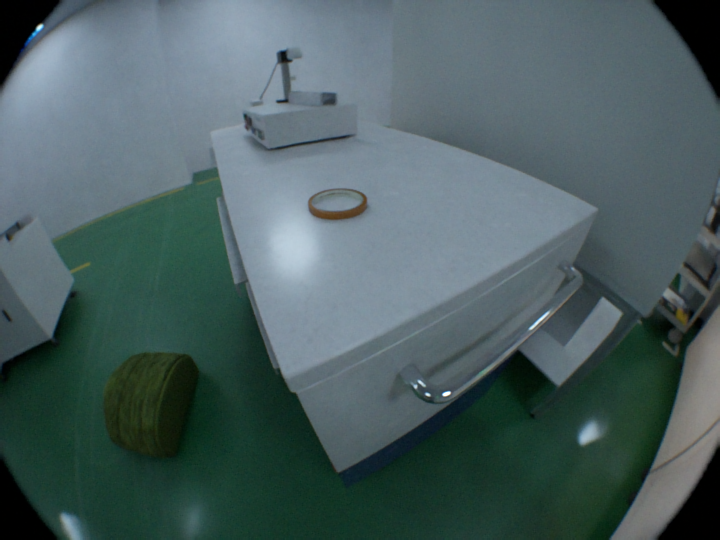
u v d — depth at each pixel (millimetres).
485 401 1091
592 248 608
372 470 716
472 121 843
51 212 2432
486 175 527
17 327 937
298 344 212
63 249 2315
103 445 832
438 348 315
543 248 329
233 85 3486
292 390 203
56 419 841
